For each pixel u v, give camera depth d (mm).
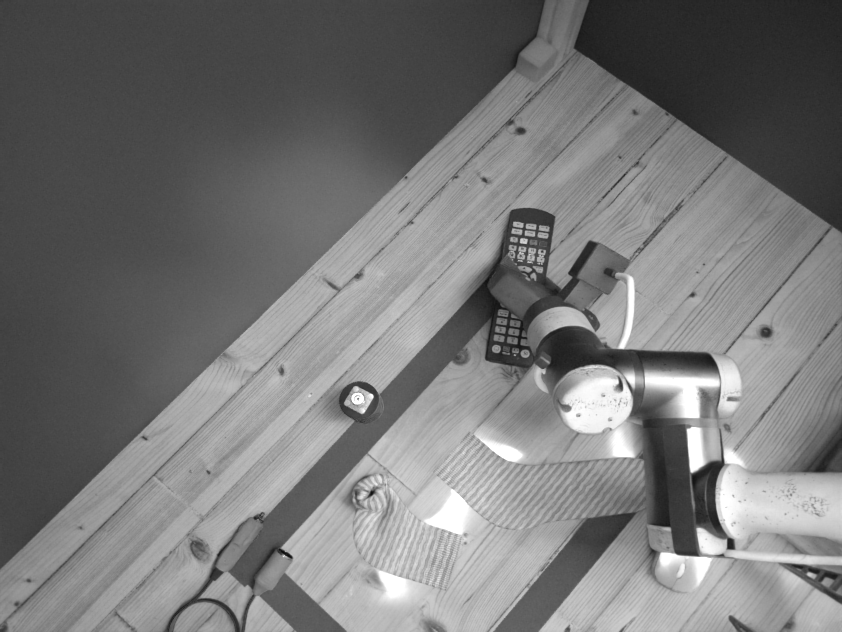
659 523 558
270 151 579
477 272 847
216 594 759
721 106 819
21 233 419
